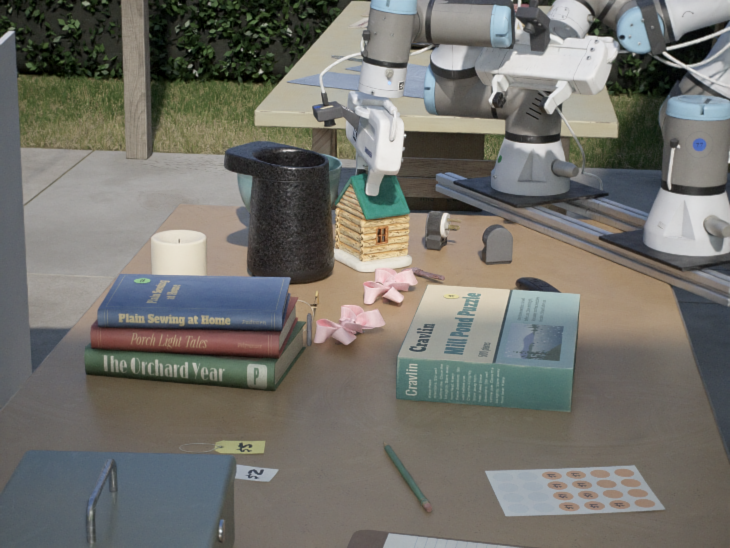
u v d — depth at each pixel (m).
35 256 4.786
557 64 2.097
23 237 3.027
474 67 2.379
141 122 6.102
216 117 6.921
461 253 2.210
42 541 1.140
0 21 7.884
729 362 3.948
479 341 1.688
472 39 2.097
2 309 2.767
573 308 1.808
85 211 5.335
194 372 1.677
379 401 1.645
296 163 2.099
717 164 2.073
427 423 1.588
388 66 2.051
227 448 1.516
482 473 1.469
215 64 7.894
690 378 1.729
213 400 1.641
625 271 2.135
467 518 1.374
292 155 2.096
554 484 1.445
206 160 6.150
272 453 1.507
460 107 2.422
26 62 8.002
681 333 1.880
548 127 2.394
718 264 2.059
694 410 1.635
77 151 6.276
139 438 1.538
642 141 6.621
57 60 7.979
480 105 2.408
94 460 1.284
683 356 1.799
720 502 1.415
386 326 1.888
